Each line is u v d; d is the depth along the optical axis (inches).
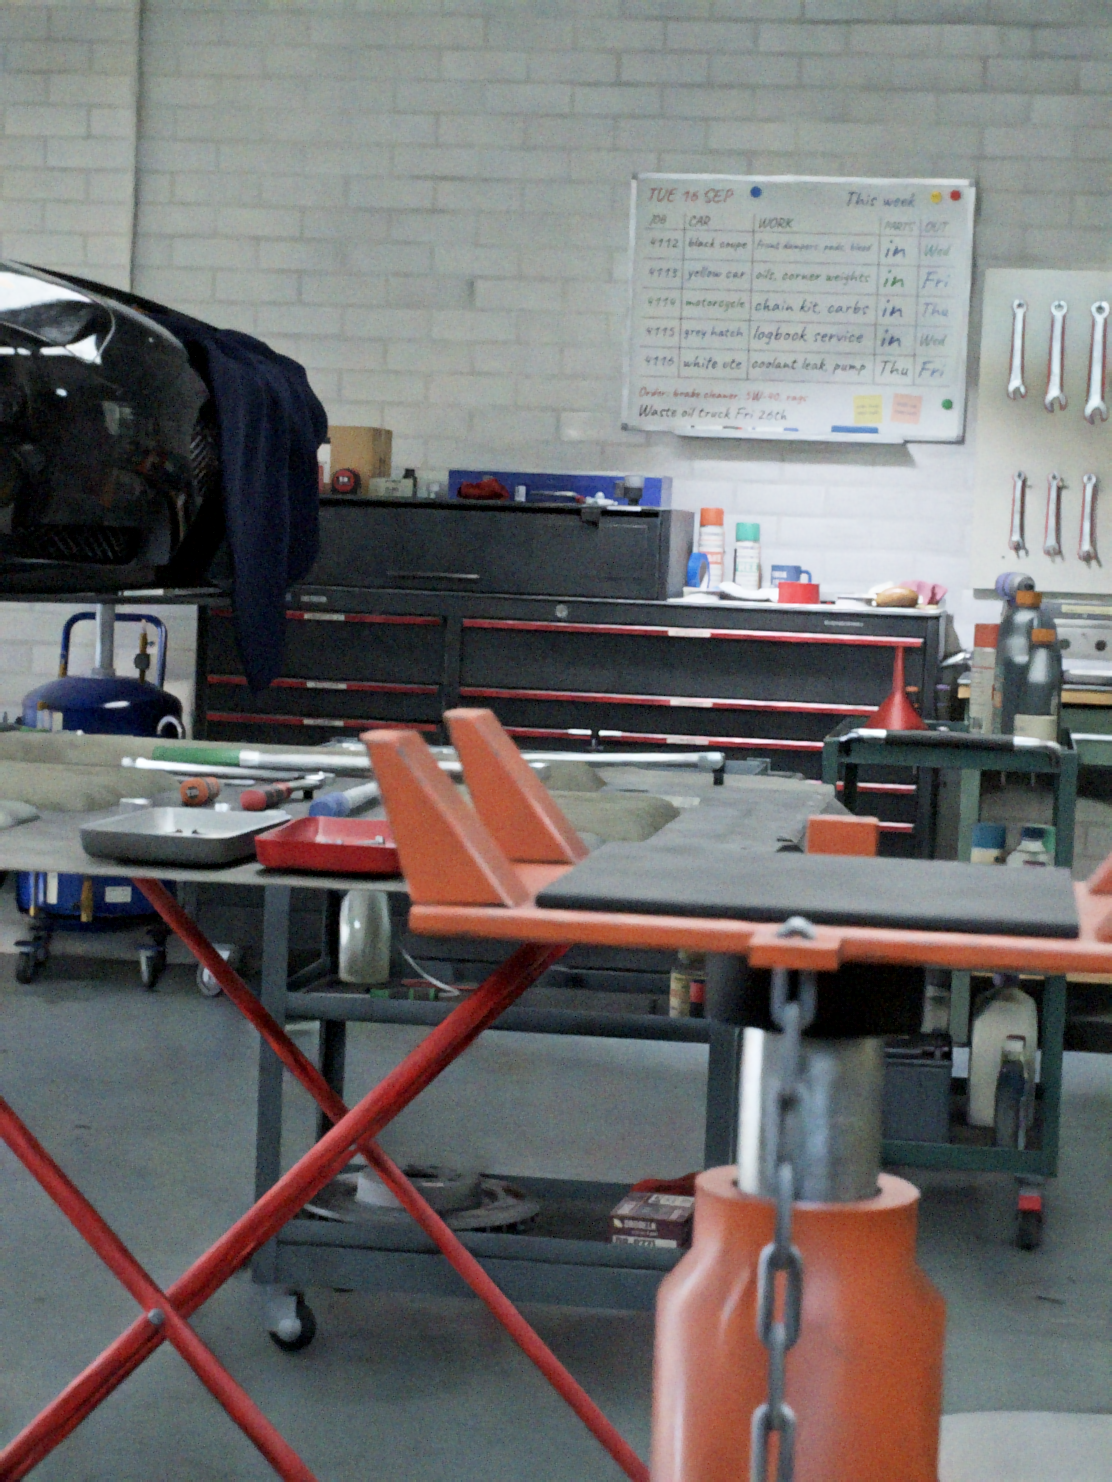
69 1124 242.03
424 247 325.27
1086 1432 145.05
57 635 333.49
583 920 39.97
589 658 299.25
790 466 320.83
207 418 217.59
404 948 303.45
